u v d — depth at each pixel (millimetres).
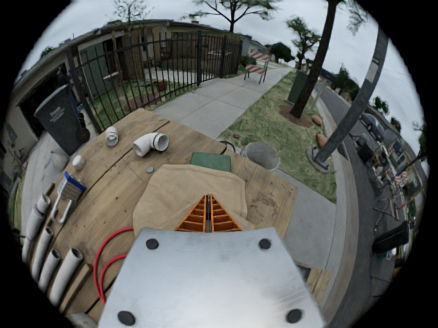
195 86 2395
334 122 2486
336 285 344
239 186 178
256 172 214
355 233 661
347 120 752
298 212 897
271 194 189
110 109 1827
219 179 171
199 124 1525
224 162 192
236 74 3597
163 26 2889
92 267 76
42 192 537
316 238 727
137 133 258
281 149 1391
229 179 173
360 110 558
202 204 116
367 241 511
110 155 212
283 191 193
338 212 862
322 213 874
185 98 2007
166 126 277
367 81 326
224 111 1777
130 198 165
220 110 1787
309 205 936
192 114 1667
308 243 710
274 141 1470
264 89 2814
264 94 2541
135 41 1921
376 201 875
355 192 1033
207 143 249
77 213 122
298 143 1513
